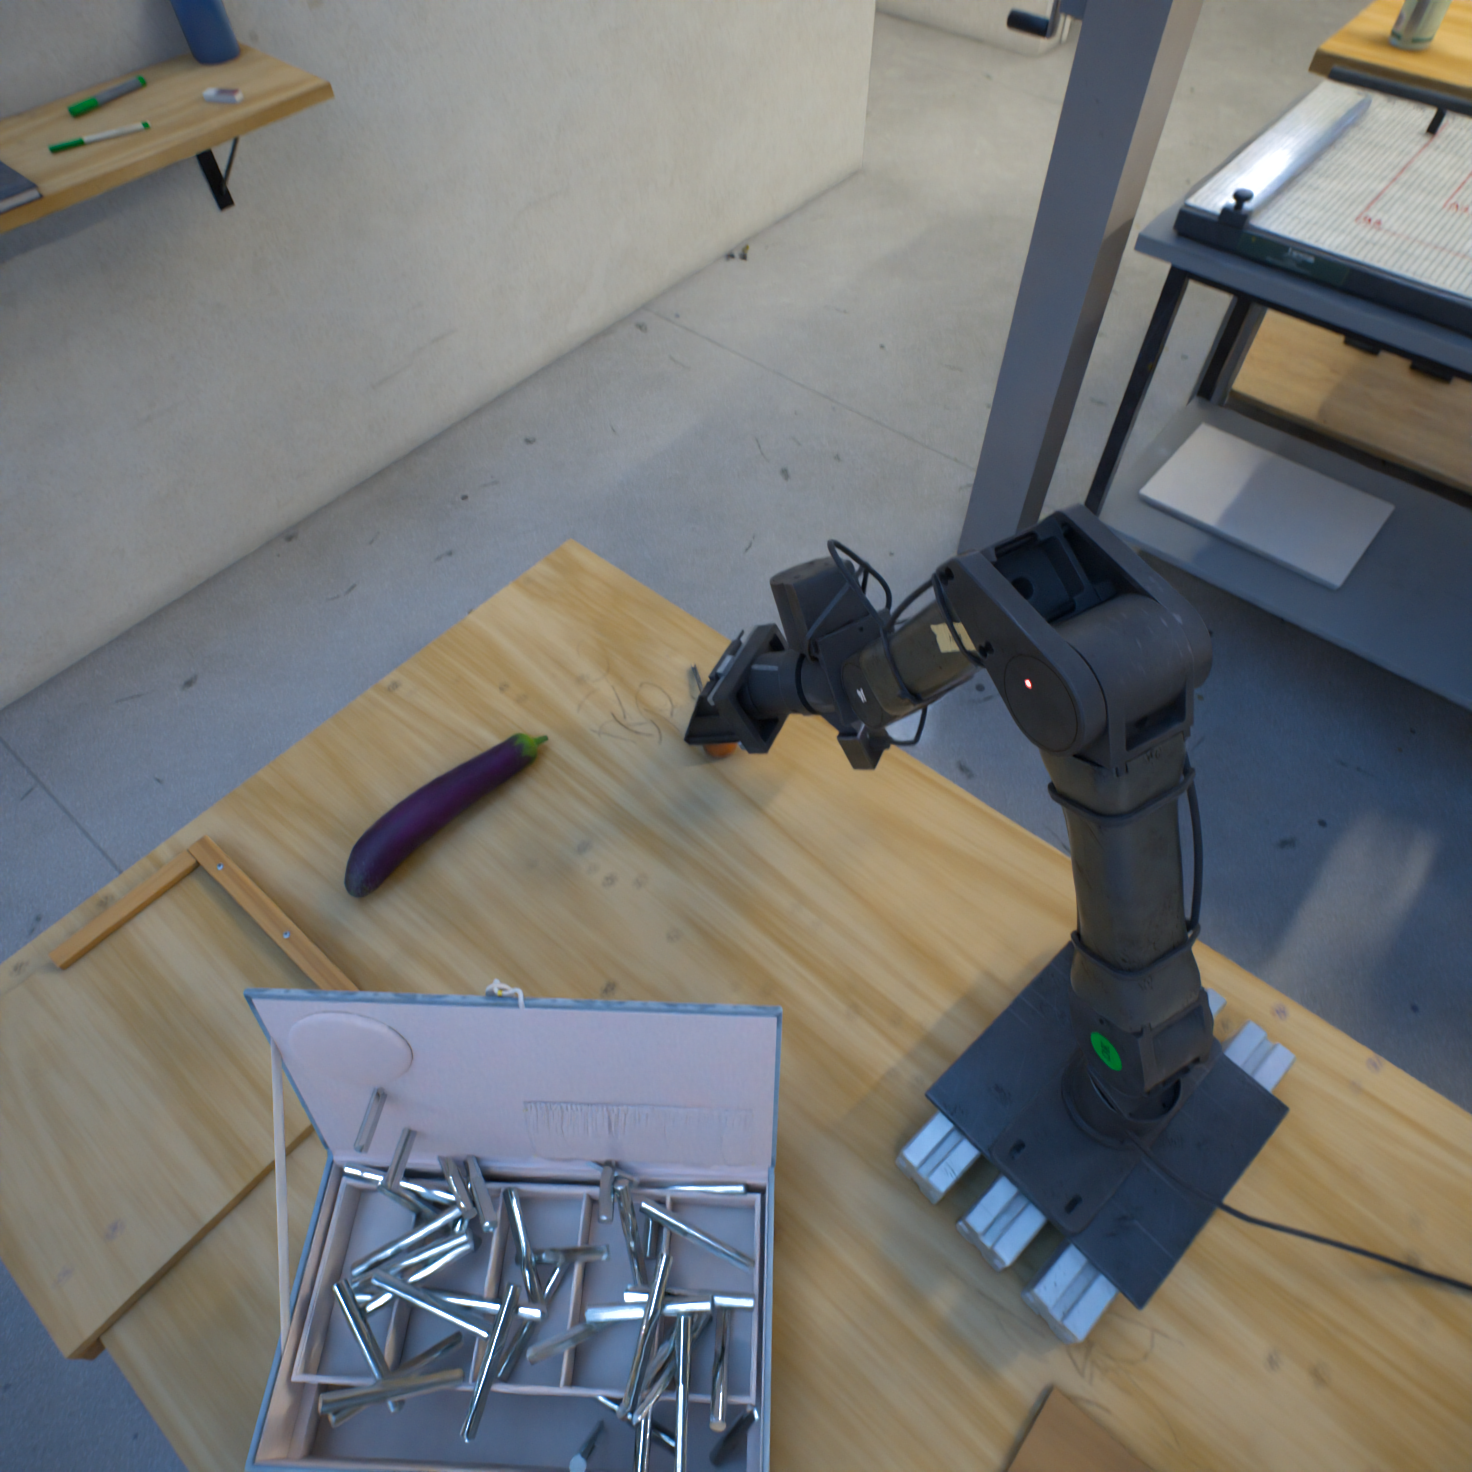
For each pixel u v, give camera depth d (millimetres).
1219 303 2884
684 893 859
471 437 2559
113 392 1894
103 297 1793
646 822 901
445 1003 538
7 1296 1426
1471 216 1429
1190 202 1461
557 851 885
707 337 2811
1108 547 511
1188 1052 601
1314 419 2299
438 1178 677
